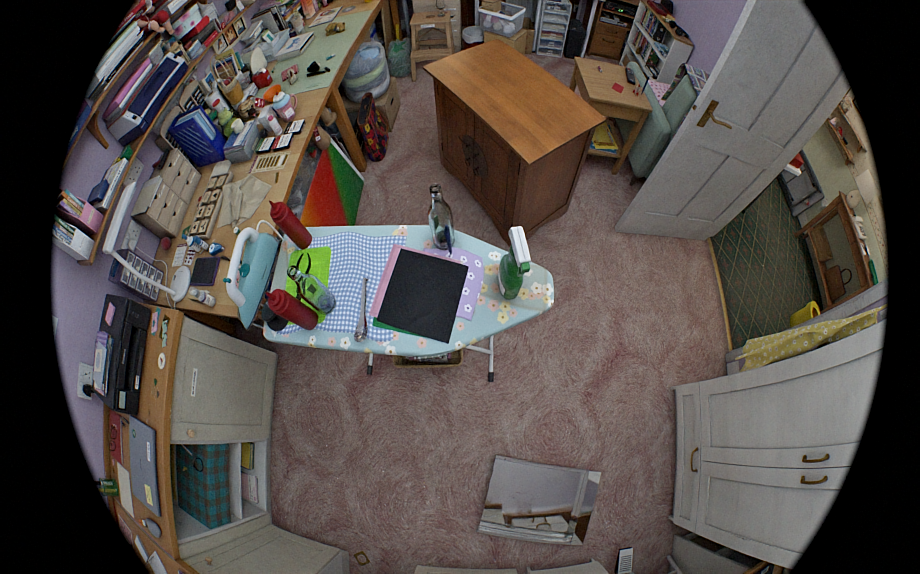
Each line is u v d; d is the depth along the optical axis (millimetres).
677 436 1292
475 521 1267
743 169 1117
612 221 1853
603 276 1720
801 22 336
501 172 1369
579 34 2263
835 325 510
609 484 1304
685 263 1744
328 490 1307
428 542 1222
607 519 1230
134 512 432
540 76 1282
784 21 386
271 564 767
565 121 1163
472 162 1574
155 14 527
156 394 638
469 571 1057
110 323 566
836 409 365
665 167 1231
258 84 1344
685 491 1102
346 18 1637
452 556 1193
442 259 796
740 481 740
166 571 367
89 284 546
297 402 1476
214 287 921
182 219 1046
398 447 1408
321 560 942
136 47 462
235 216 1002
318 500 1281
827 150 1322
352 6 1731
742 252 1773
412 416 1467
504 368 1550
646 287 1690
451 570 1060
